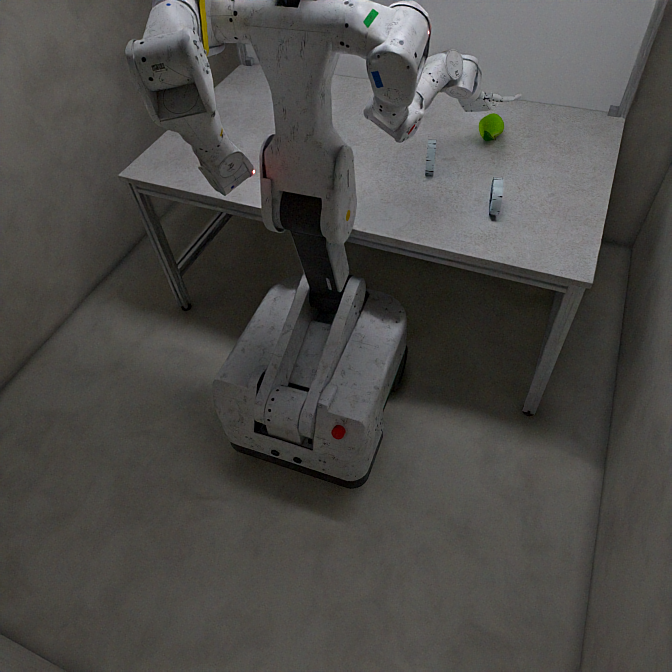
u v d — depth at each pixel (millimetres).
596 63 1847
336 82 2219
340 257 1641
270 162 1353
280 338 1732
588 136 1856
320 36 1106
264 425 1763
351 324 1788
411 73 1098
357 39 1087
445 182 1747
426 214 1653
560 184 1701
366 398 1634
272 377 1687
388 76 1124
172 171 1891
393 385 1985
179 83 1002
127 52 963
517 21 1849
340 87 2191
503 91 2039
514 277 1533
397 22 1087
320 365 1674
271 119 2068
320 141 1277
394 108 1251
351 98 2129
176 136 2037
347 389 1659
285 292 1938
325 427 1636
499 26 1883
